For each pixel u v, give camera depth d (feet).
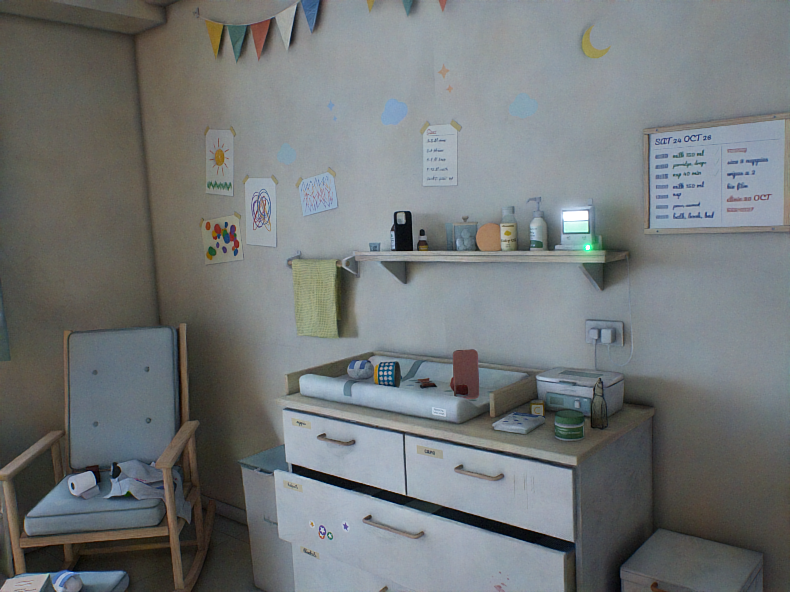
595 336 7.208
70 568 10.216
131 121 12.019
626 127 6.855
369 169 9.008
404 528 6.810
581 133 7.152
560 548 6.789
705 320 6.601
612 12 6.808
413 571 6.802
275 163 10.123
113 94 11.760
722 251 6.433
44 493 11.145
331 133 9.354
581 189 7.224
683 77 6.467
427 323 8.709
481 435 6.351
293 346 10.350
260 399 10.994
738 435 6.536
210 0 10.608
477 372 7.182
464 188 8.127
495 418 6.842
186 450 10.365
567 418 6.050
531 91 7.448
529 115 7.493
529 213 7.635
